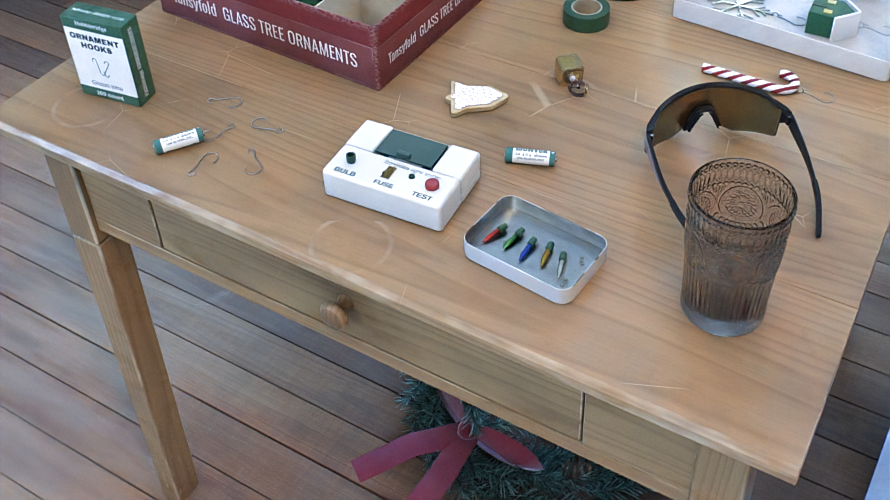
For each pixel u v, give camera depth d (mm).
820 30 1155
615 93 1091
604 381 799
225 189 987
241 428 1619
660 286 875
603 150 1018
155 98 1106
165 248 1123
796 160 998
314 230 940
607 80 1110
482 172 997
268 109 1085
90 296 1847
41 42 2506
